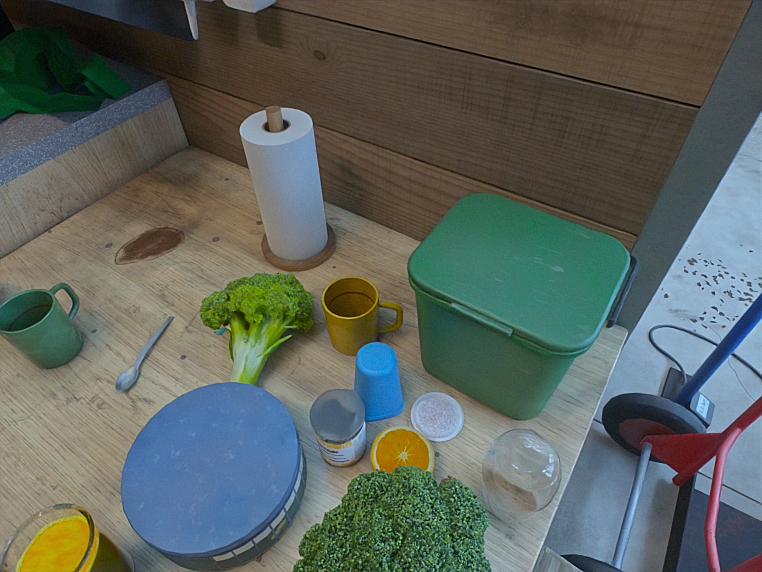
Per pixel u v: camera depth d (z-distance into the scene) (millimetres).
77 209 967
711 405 1411
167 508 503
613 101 553
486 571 401
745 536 1213
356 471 600
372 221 920
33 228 911
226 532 486
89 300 801
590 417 641
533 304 513
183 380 694
